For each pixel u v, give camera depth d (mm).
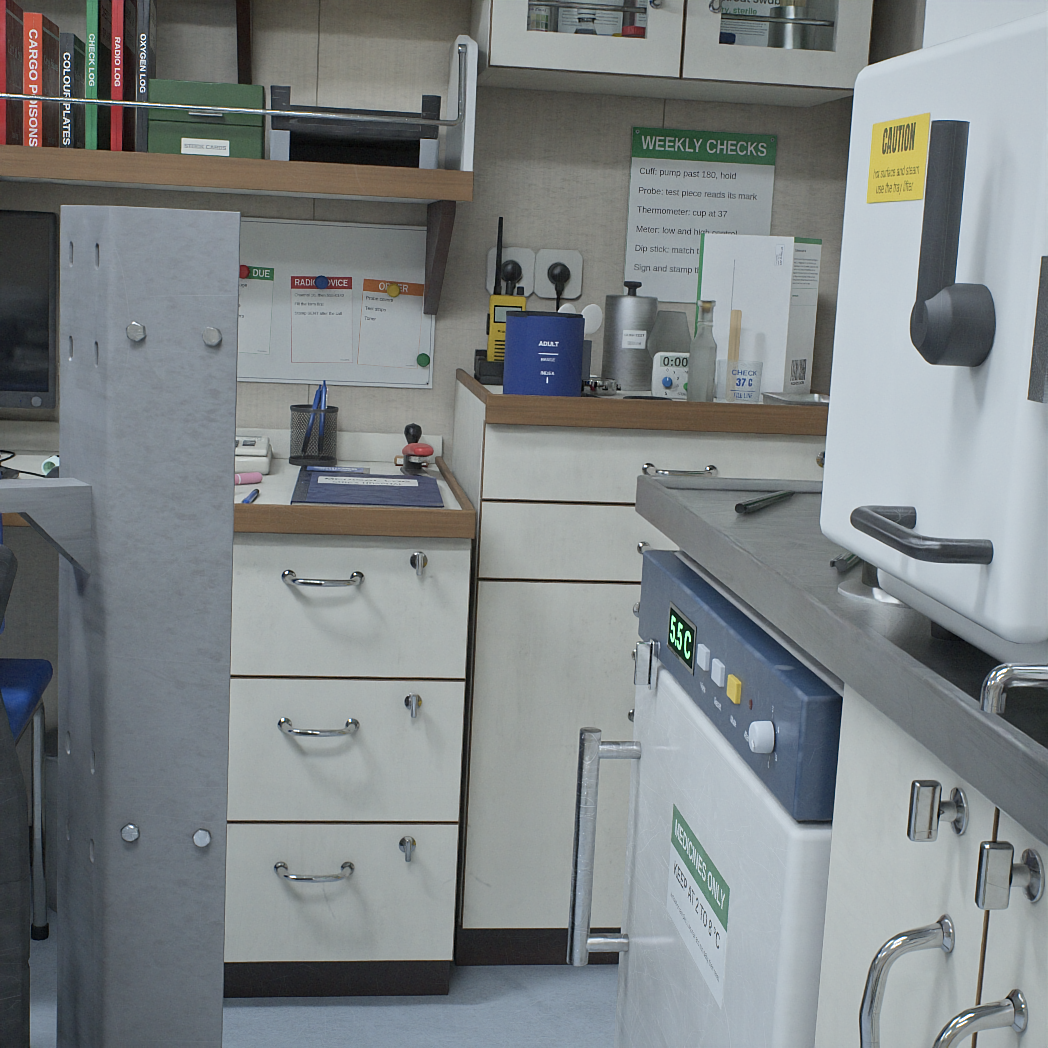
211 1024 1510
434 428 2915
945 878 914
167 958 1502
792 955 1137
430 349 2885
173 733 1468
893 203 922
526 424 2421
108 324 1417
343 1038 2367
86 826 1527
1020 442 754
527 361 2462
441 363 2898
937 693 860
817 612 1061
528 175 2863
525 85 2767
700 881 1365
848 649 1000
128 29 2505
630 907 1643
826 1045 1106
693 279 2927
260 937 2402
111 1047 1520
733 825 1271
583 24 2764
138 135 2459
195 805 1477
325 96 2796
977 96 810
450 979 2575
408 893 2421
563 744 2533
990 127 793
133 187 2738
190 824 1480
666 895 1489
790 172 2922
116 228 1400
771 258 2683
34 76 2443
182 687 1461
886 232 931
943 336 780
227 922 2392
